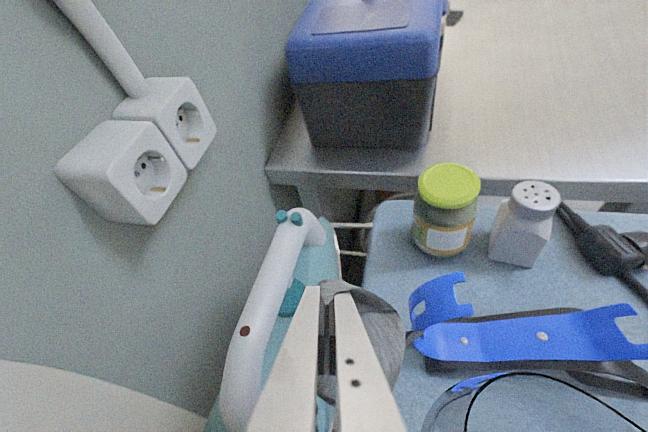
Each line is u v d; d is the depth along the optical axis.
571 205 1.448
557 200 0.329
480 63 0.662
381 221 0.467
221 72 0.448
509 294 0.377
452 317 0.254
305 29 0.470
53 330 0.274
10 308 0.250
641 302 0.358
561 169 0.471
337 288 0.128
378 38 0.424
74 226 0.277
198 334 0.443
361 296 0.132
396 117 0.501
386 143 0.545
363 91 0.478
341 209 1.198
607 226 0.371
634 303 0.358
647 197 0.457
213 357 0.481
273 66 0.593
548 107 0.551
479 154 0.514
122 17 0.309
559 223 0.421
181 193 0.390
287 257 0.312
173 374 0.404
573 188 0.465
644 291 0.357
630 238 0.360
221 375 0.506
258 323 0.271
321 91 0.494
